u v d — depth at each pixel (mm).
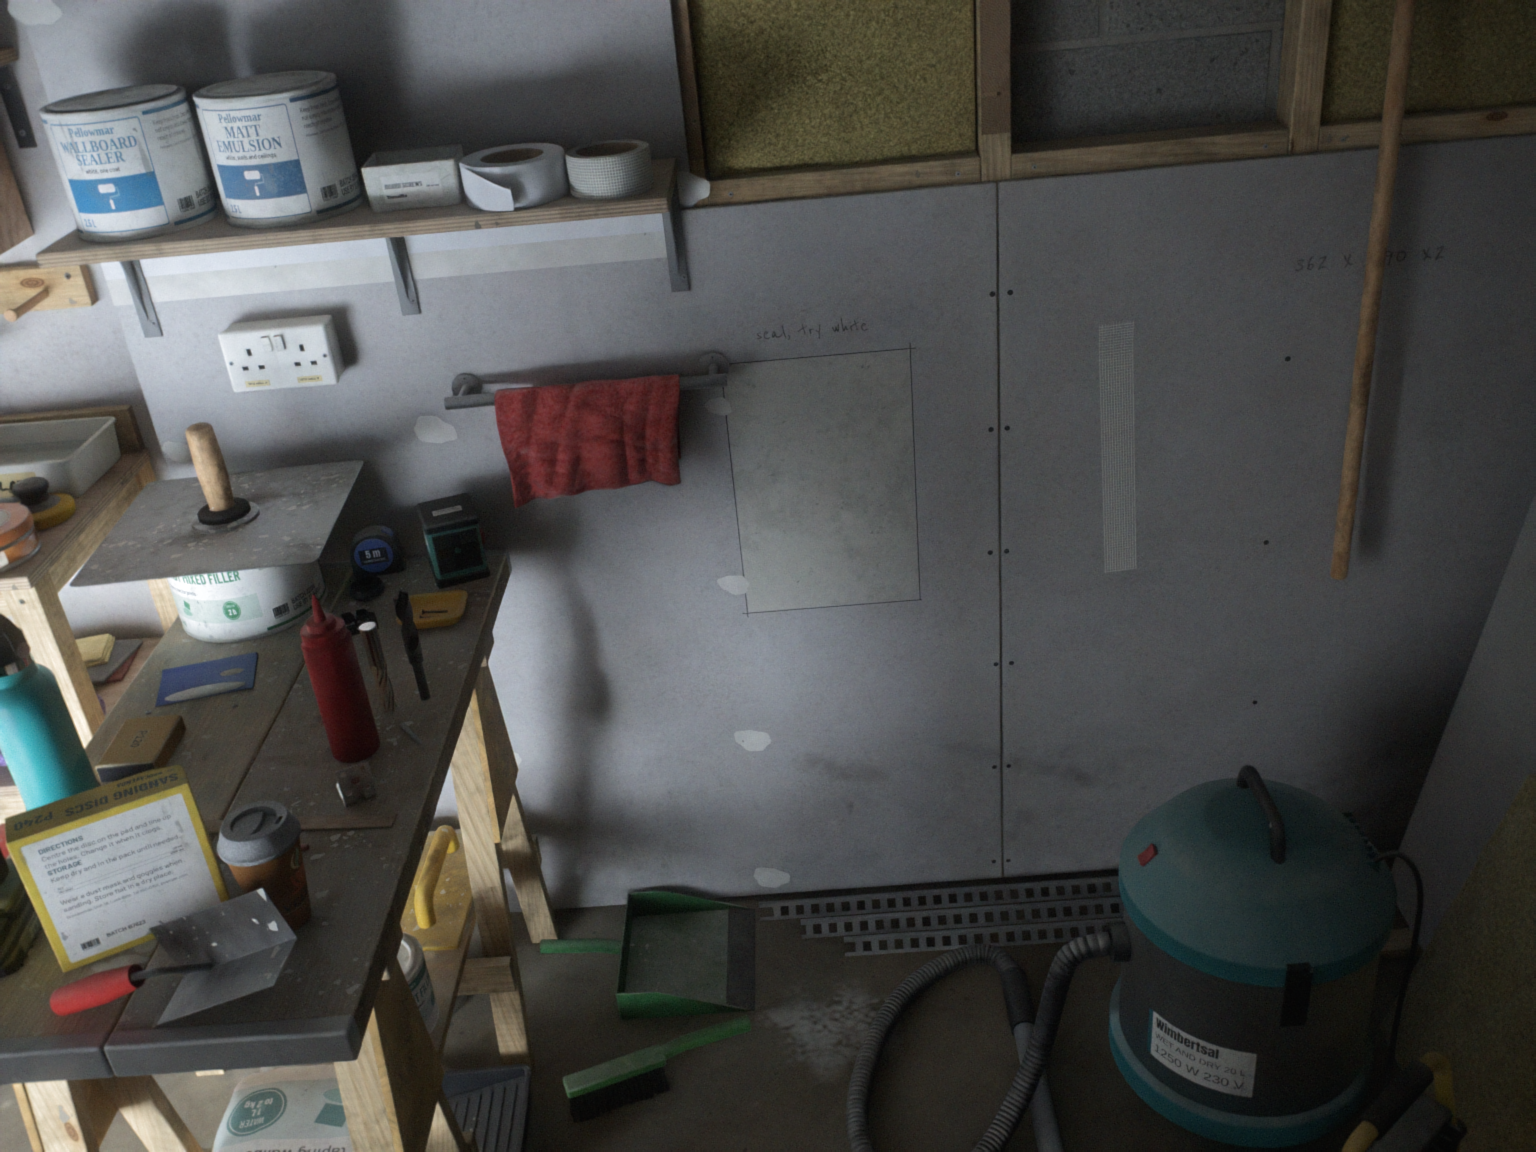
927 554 2100
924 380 1966
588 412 1917
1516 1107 1734
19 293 1957
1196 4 1806
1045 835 2361
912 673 2203
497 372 1957
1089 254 1881
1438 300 1914
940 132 1837
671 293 1903
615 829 2350
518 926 2423
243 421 1990
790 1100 2050
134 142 1631
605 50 1752
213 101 1607
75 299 1962
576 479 1959
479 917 2037
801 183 1846
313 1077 1758
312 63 1757
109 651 2176
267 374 1906
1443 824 2133
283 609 1889
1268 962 1710
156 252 1659
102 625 2244
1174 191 1841
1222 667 2201
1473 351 1950
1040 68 1843
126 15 1729
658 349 1942
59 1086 1450
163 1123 1652
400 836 1488
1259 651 2187
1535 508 1951
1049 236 1869
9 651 1407
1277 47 1835
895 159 1860
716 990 2246
